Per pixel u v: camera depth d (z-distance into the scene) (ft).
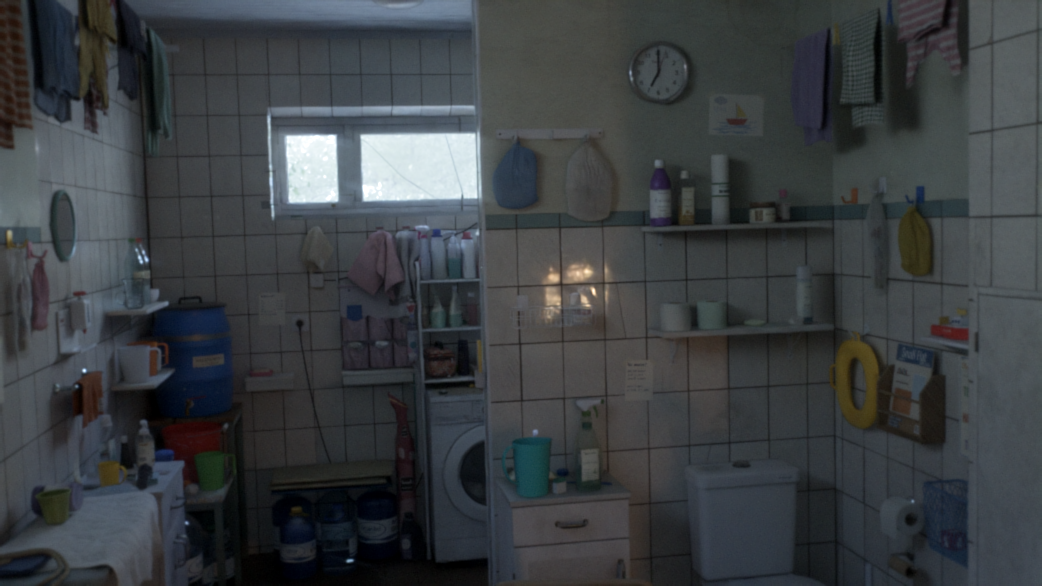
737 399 12.078
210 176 16.609
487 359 11.504
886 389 10.769
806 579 11.199
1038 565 7.371
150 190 16.452
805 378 12.218
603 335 11.738
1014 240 7.514
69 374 11.565
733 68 11.814
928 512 9.615
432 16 15.835
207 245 16.664
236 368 16.870
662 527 12.012
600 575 10.787
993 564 7.892
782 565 11.685
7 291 9.561
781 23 11.882
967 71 9.455
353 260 17.099
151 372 14.363
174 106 16.442
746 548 11.584
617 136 11.619
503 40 11.319
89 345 11.791
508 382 11.571
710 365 11.991
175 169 16.502
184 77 16.436
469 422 15.977
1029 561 7.468
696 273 11.890
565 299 11.628
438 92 17.175
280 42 16.669
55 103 9.572
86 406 11.193
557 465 11.737
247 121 16.655
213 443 14.714
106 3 8.811
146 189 16.446
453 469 15.864
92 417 11.438
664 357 11.884
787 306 12.118
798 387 12.207
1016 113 7.433
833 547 12.423
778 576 11.304
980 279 7.933
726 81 11.808
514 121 11.396
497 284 11.476
